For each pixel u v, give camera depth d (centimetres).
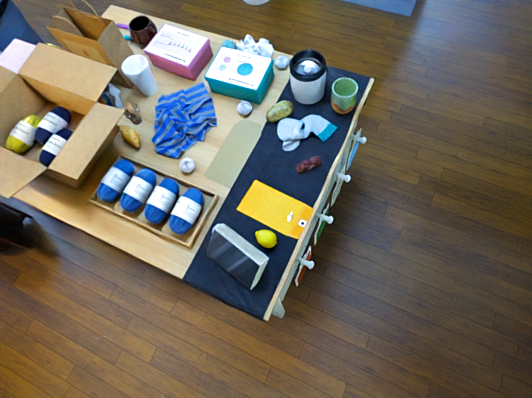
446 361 163.1
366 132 212.0
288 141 122.5
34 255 201.9
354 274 181.7
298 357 169.5
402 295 175.7
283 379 166.5
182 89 136.5
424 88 220.0
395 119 213.6
